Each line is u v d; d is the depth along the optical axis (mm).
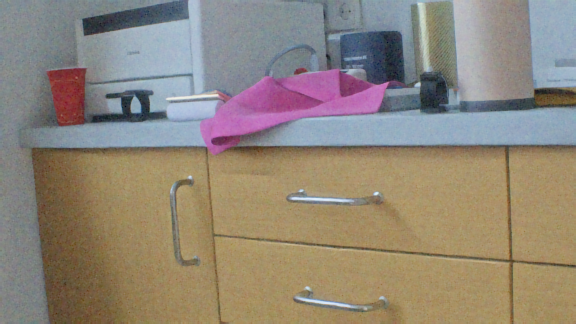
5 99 1610
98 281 1534
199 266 1347
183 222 1359
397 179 1081
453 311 1049
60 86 1578
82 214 1541
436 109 998
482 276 1016
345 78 1327
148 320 1451
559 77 1340
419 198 1063
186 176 1341
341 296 1164
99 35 1627
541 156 948
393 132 1047
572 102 1009
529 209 965
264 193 1235
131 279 1468
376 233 1113
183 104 1369
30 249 1658
